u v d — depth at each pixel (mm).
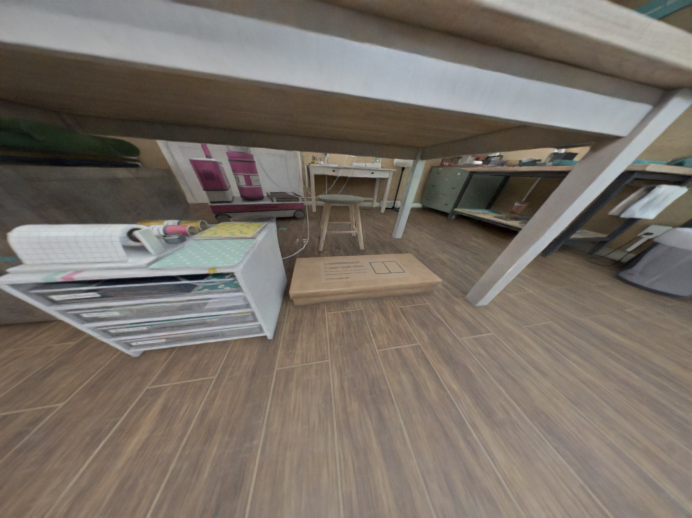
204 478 296
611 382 477
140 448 323
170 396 397
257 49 199
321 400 405
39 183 361
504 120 304
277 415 376
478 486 303
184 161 2083
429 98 257
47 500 269
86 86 441
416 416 387
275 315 595
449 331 608
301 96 428
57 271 302
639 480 319
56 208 383
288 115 583
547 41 222
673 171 891
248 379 437
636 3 1170
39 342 496
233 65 203
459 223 2119
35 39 170
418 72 236
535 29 205
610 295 865
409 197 1245
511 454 341
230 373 448
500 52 238
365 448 338
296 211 1875
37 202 356
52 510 262
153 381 422
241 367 463
